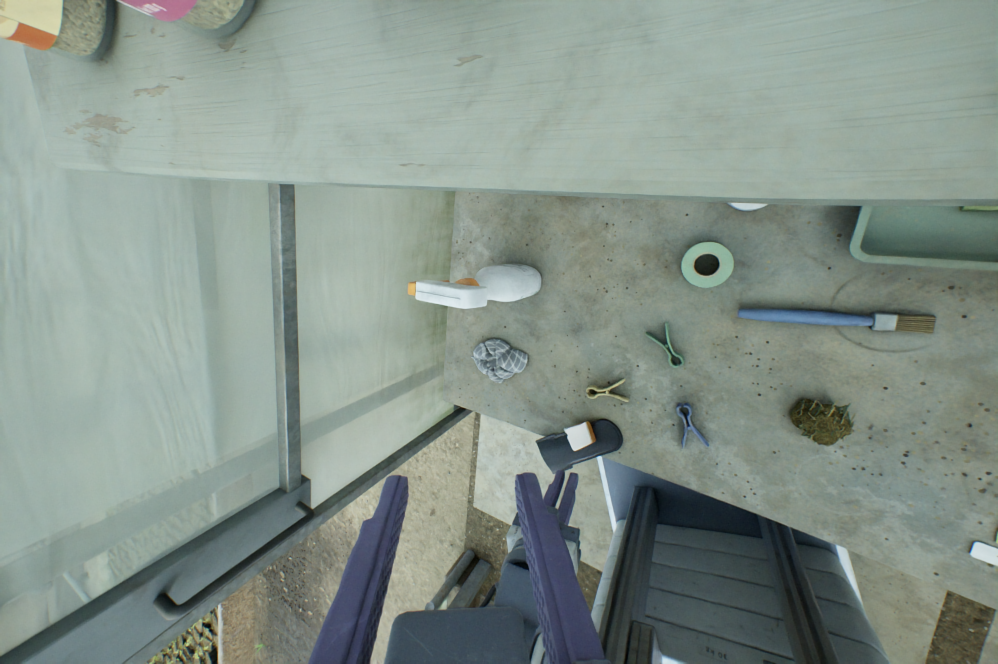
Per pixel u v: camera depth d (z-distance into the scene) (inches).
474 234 26.81
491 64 4.21
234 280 24.03
